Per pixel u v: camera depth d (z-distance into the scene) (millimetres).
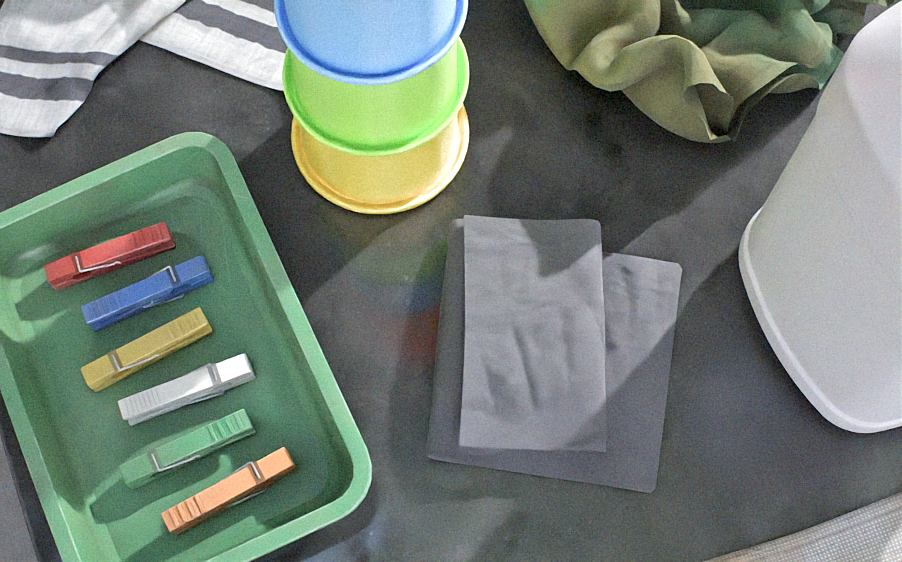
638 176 678
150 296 631
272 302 637
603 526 611
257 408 626
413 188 660
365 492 582
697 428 629
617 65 644
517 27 710
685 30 671
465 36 708
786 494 618
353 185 649
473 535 609
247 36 706
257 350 637
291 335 619
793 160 546
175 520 590
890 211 454
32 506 611
